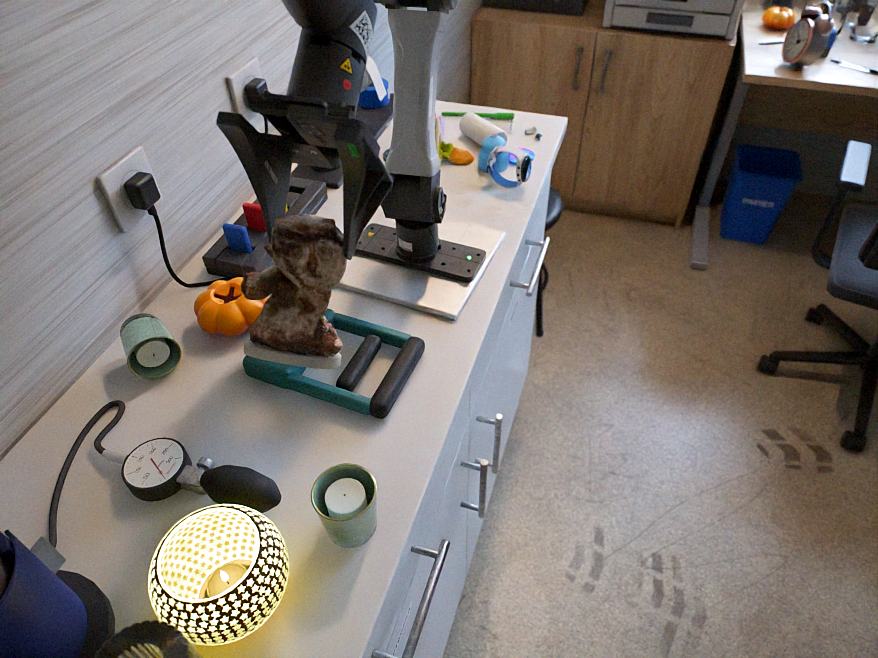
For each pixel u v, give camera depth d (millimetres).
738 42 2359
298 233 530
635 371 1970
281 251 534
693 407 1868
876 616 1440
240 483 646
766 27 2005
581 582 1503
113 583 619
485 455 1298
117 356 834
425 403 772
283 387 782
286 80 1136
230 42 964
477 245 976
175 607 518
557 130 1255
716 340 2061
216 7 917
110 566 631
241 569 610
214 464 701
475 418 1061
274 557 557
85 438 741
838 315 2137
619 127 2255
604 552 1555
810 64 1755
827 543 1565
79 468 712
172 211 917
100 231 796
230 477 650
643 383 1935
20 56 648
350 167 485
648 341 2061
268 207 532
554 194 1854
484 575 1517
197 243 988
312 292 555
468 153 1165
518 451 1766
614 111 2220
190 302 907
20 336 716
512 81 2257
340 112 467
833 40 1799
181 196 929
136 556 638
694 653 1389
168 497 685
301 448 728
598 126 2275
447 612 1233
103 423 756
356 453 722
